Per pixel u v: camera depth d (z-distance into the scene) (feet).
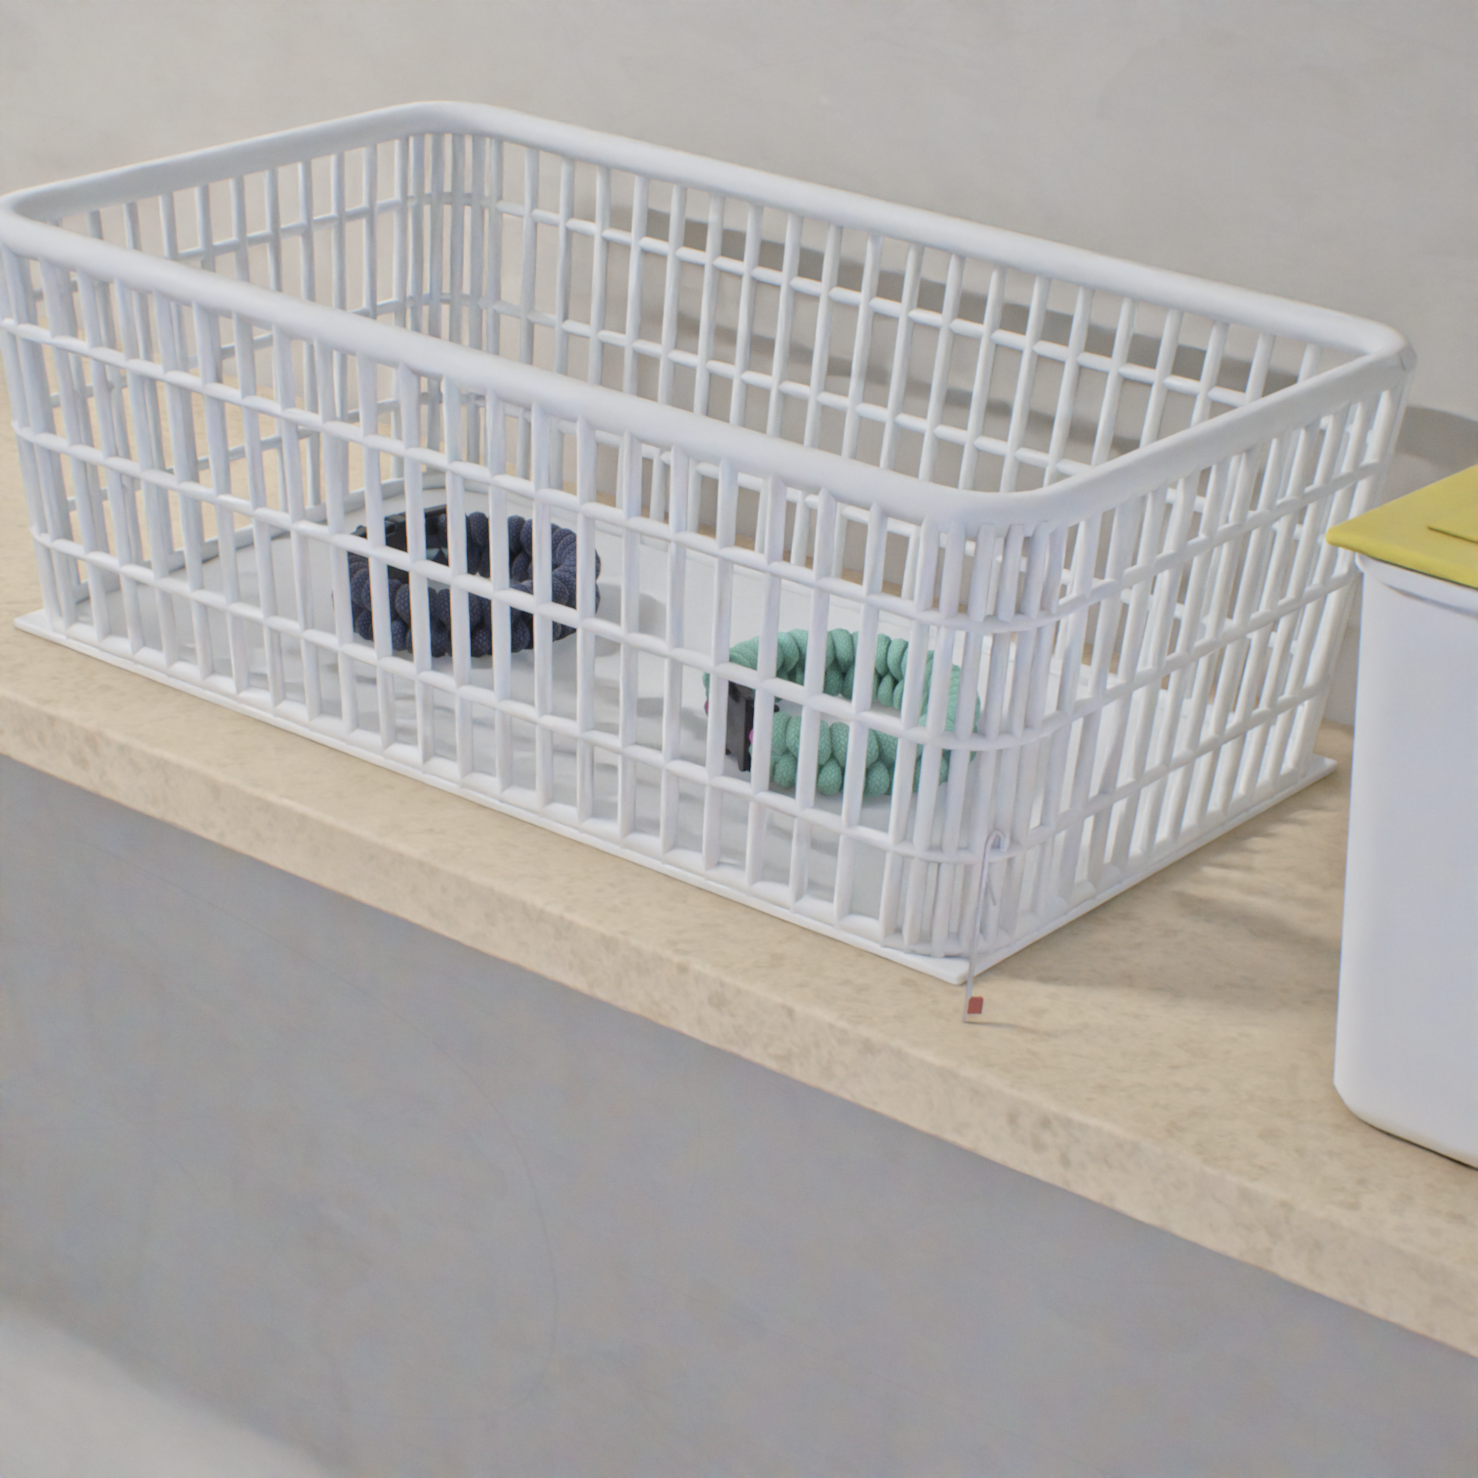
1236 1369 3.678
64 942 4.627
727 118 3.648
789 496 3.570
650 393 3.803
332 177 3.639
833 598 3.553
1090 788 3.189
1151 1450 3.773
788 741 3.117
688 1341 4.140
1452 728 2.517
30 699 3.277
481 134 3.704
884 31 3.507
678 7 3.648
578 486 2.914
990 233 3.366
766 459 2.781
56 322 3.237
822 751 3.110
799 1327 4.030
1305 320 3.186
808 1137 3.946
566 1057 4.138
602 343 3.686
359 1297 4.464
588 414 2.874
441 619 3.352
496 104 3.826
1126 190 3.391
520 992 4.155
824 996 2.826
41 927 4.647
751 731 3.147
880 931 2.883
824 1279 3.988
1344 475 3.071
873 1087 2.789
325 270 4.039
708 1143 4.039
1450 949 2.572
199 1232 4.618
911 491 2.711
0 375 4.106
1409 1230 2.548
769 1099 3.966
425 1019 4.262
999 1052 2.757
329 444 3.074
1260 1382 3.664
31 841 4.614
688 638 3.461
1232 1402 3.692
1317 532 3.064
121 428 3.471
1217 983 2.880
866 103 3.542
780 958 2.881
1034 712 2.795
